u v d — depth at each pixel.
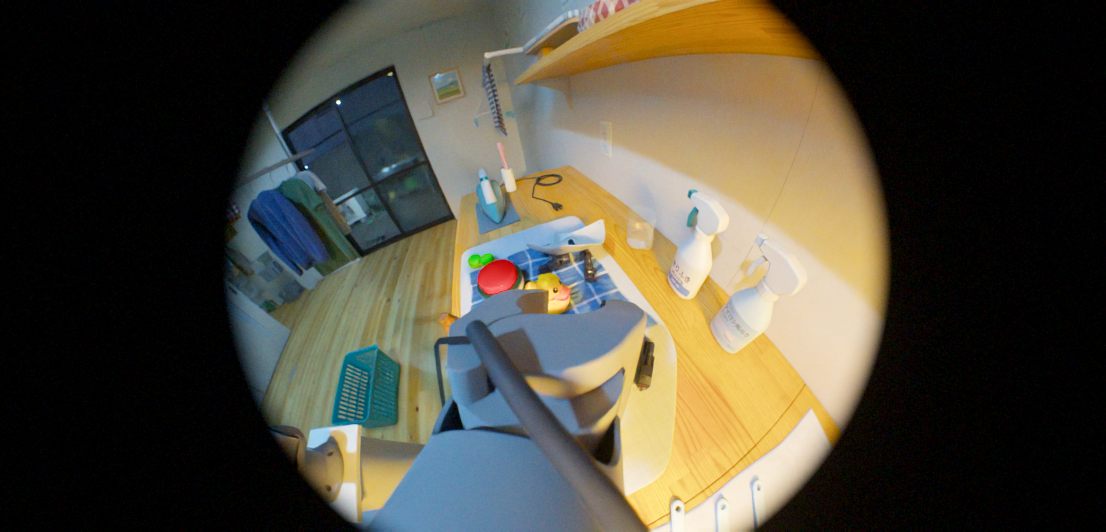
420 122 1.700
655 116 0.393
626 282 0.397
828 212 0.144
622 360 0.070
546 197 0.782
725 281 0.369
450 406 0.057
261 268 1.515
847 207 0.118
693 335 0.323
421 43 1.194
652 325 0.321
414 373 1.119
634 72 0.378
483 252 0.529
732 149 0.260
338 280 2.047
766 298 0.200
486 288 0.373
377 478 0.187
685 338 0.322
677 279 0.375
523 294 0.122
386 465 0.222
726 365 0.268
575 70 0.492
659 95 0.351
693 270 0.326
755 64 0.153
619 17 0.144
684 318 0.351
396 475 0.226
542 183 0.865
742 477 0.141
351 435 0.200
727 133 0.255
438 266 1.915
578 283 0.412
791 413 0.173
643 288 0.418
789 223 0.207
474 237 0.649
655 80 0.338
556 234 0.503
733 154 0.262
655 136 0.423
